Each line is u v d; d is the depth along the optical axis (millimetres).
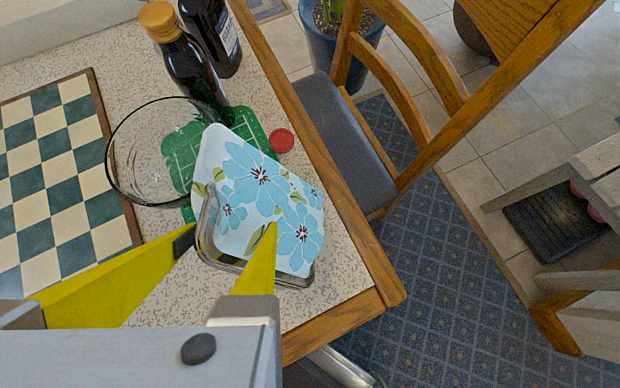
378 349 910
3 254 297
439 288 968
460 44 1348
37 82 386
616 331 672
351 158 620
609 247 995
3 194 321
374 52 579
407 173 577
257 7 1487
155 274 124
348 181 602
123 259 107
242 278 90
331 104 674
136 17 422
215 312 64
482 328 920
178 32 232
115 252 293
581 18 255
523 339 905
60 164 333
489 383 867
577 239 998
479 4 350
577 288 805
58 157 336
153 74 384
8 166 334
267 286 89
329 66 1055
